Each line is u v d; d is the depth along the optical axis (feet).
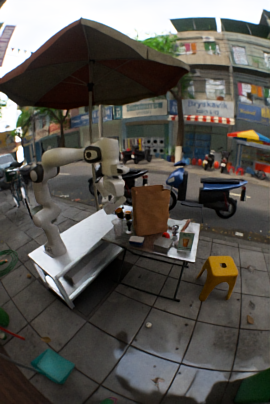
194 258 3.035
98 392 1.353
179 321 3.187
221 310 3.284
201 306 3.540
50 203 3.068
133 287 4.273
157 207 3.651
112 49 2.473
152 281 4.565
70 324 2.979
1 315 2.223
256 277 4.093
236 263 4.933
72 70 3.726
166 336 2.815
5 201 11.680
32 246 5.907
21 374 1.084
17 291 3.543
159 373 1.895
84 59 3.206
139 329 3.048
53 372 1.560
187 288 4.207
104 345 2.563
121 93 5.942
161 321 3.237
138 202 3.460
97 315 3.369
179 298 3.890
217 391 1.138
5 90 2.433
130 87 5.519
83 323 3.078
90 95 4.137
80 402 0.985
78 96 5.713
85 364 2.002
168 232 4.002
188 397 1.187
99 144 2.103
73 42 1.800
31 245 5.966
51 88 4.329
